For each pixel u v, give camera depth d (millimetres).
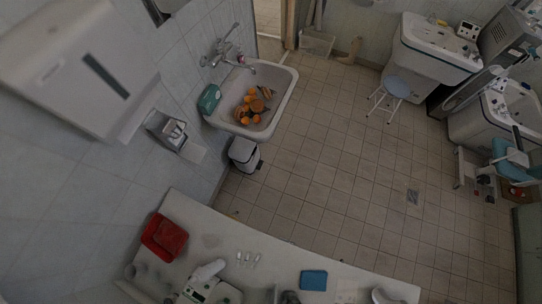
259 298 705
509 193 1526
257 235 823
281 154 1795
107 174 549
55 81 267
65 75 279
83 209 487
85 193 483
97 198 530
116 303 564
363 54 2190
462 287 1227
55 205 400
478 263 1297
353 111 1999
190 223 840
